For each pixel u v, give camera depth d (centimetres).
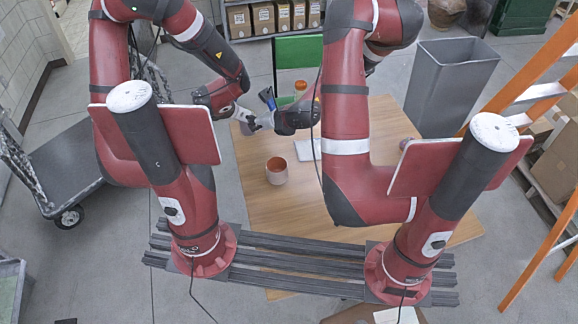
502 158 44.7
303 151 128.5
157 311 156.1
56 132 243.8
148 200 201.3
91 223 189.2
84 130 202.9
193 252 85.0
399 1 63.2
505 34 347.7
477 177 48.9
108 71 69.8
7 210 192.9
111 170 73.5
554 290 157.0
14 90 235.4
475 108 259.9
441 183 56.9
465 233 104.9
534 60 111.0
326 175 68.4
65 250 176.2
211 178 78.4
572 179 164.7
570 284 158.2
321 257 100.6
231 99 98.5
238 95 97.9
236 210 197.1
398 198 65.9
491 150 44.0
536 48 336.0
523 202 197.6
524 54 324.4
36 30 272.9
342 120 63.5
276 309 158.4
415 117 208.2
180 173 67.3
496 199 199.9
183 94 271.5
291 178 121.0
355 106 62.9
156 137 56.4
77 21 385.2
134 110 49.8
